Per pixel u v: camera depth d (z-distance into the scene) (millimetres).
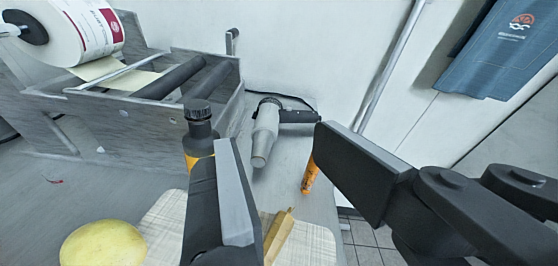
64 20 253
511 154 667
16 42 276
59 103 242
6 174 285
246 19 539
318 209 312
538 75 594
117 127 264
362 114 726
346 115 734
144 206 276
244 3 515
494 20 427
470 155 806
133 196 286
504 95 549
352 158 56
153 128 262
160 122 254
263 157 328
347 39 558
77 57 285
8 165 297
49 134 281
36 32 254
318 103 706
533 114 624
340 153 62
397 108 700
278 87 672
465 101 667
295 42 572
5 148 322
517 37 449
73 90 232
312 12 519
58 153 310
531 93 634
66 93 232
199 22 551
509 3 405
